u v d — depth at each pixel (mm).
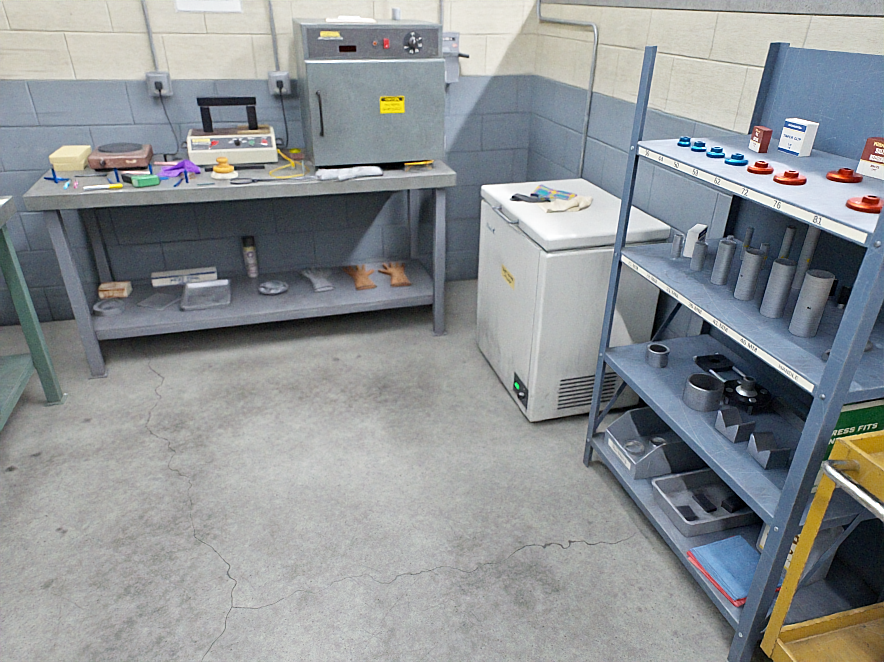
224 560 2076
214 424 2716
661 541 2170
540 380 2606
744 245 1992
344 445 2599
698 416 1919
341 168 3066
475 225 3955
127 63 3072
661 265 1966
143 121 3200
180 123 3248
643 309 2582
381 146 2958
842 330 1297
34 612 1909
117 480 2407
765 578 1605
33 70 2989
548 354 2555
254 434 2658
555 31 3320
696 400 1934
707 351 2268
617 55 2795
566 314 2488
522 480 2427
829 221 1299
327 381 3023
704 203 2357
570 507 2304
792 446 1800
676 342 2323
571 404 2714
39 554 2099
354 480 2415
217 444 2598
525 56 3566
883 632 1635
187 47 3107
